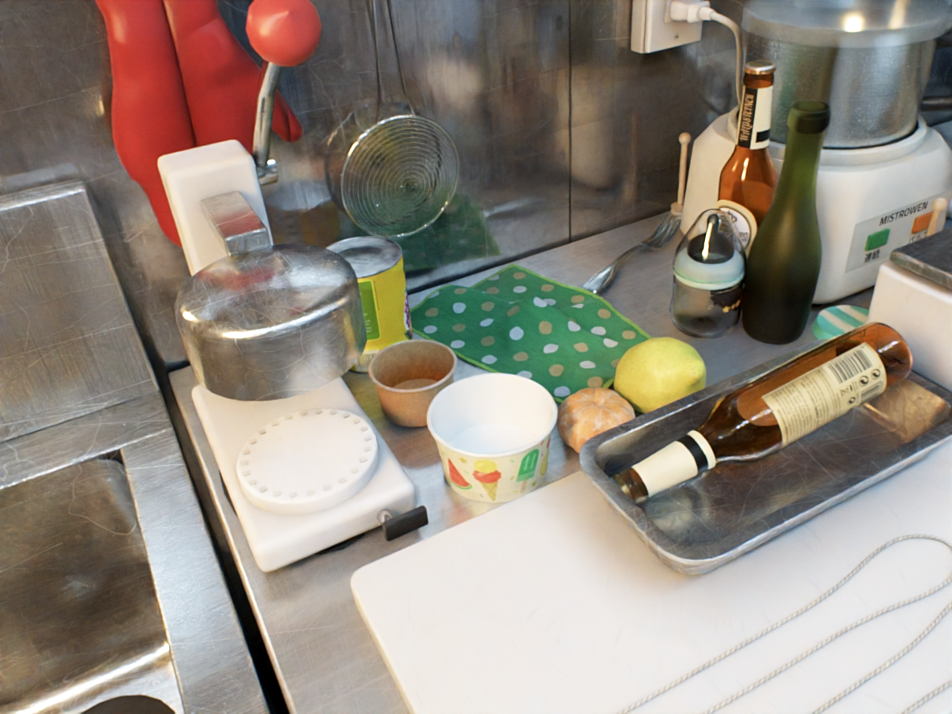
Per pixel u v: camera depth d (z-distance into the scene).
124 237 0.682
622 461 0.554
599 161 0.884
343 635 0.500
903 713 0.411
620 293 0.813
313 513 0.532
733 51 0.898
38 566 0.687
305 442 0.577
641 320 0.769
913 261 0.625
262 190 0.719
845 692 0.422
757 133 0.677
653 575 0.496
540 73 0.795
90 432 0.687
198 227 0.554
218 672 0.484
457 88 0.761
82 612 0.732
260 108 0.506
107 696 0.755
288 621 0.511
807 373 0.541
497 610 0.483
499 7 0.741
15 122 0.603
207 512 0.863
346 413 0.596
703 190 0.819
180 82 0.594
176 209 0.545
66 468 0.655
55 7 0.580
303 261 0.490
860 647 0.446
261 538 0.517
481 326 0.771
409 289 0.847
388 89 0.729
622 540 0.521
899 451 0.514
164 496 0.615
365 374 0.728
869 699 0.420
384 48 0.709
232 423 0.618
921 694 0.421
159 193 0.645
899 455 0.511
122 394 0.712
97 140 0.636
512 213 0.862
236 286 0.468
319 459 0.561
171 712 0.733
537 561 0.512
